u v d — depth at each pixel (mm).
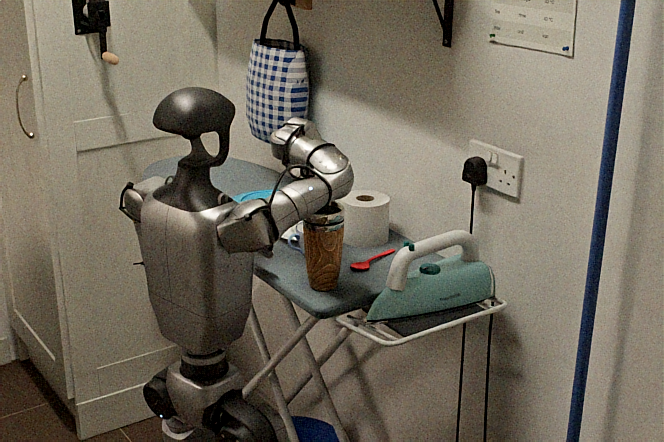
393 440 2430
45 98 2543
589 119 1676
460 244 1874
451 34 1930
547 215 1810
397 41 2083
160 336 2997
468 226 2010
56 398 3163
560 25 1685
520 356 1957
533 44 1747
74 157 2642
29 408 3108
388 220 2150
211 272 1672
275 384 2350
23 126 2704
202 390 1799
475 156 1923
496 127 1878
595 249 1633
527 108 1797
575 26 1660
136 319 2927
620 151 1634
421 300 1823
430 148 2063
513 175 1851
